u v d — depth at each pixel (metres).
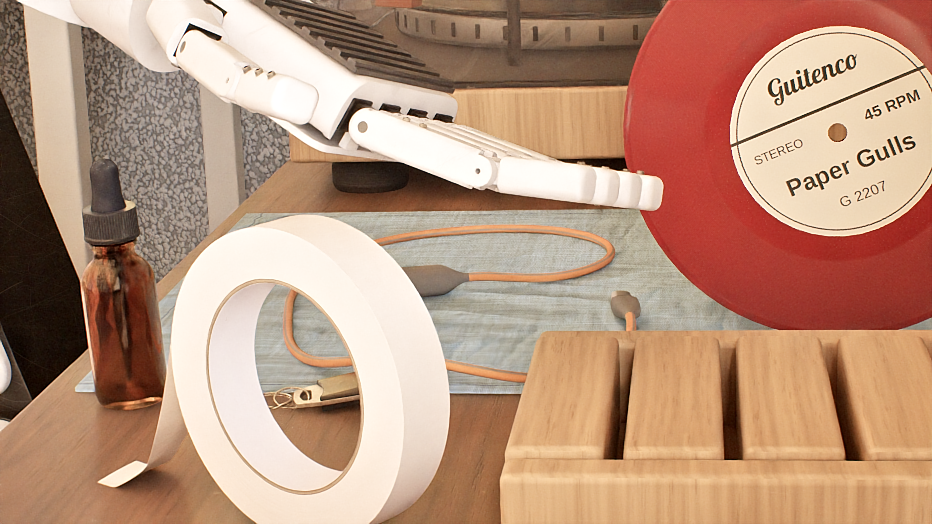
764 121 0.783
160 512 0.640
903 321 0.795
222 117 2.345
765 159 0.787
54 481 0.673
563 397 0.614
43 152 1.762
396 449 0.572
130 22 0.689
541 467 0.560
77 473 0.680
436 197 1.112
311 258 0.578
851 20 0.769
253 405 0.632
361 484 0.584
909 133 0.775
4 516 0.641
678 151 0.792
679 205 0.798
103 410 0.748
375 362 0.570
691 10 0.778
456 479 0.660
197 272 0.613
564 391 0.620
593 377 0.634
